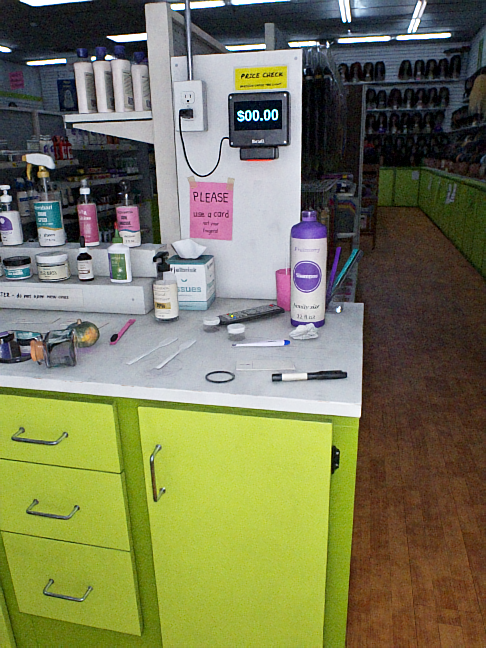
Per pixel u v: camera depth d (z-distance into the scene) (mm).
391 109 12030
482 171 6033
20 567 1148
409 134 12388
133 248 1378
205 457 941
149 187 5206
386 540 1785
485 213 5333
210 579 1035
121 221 1364
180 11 8691
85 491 1031
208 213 1382
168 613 1092
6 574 1196
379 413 2654
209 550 1010
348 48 12073
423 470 2172
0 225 1449
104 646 1205
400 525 1855
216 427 915
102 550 1074
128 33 10217
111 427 965
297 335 1115
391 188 12104
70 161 3884
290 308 1315
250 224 1369
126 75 1397
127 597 1104
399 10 8876
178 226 1447
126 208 1351
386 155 12157
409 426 2522
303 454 894
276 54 1222
